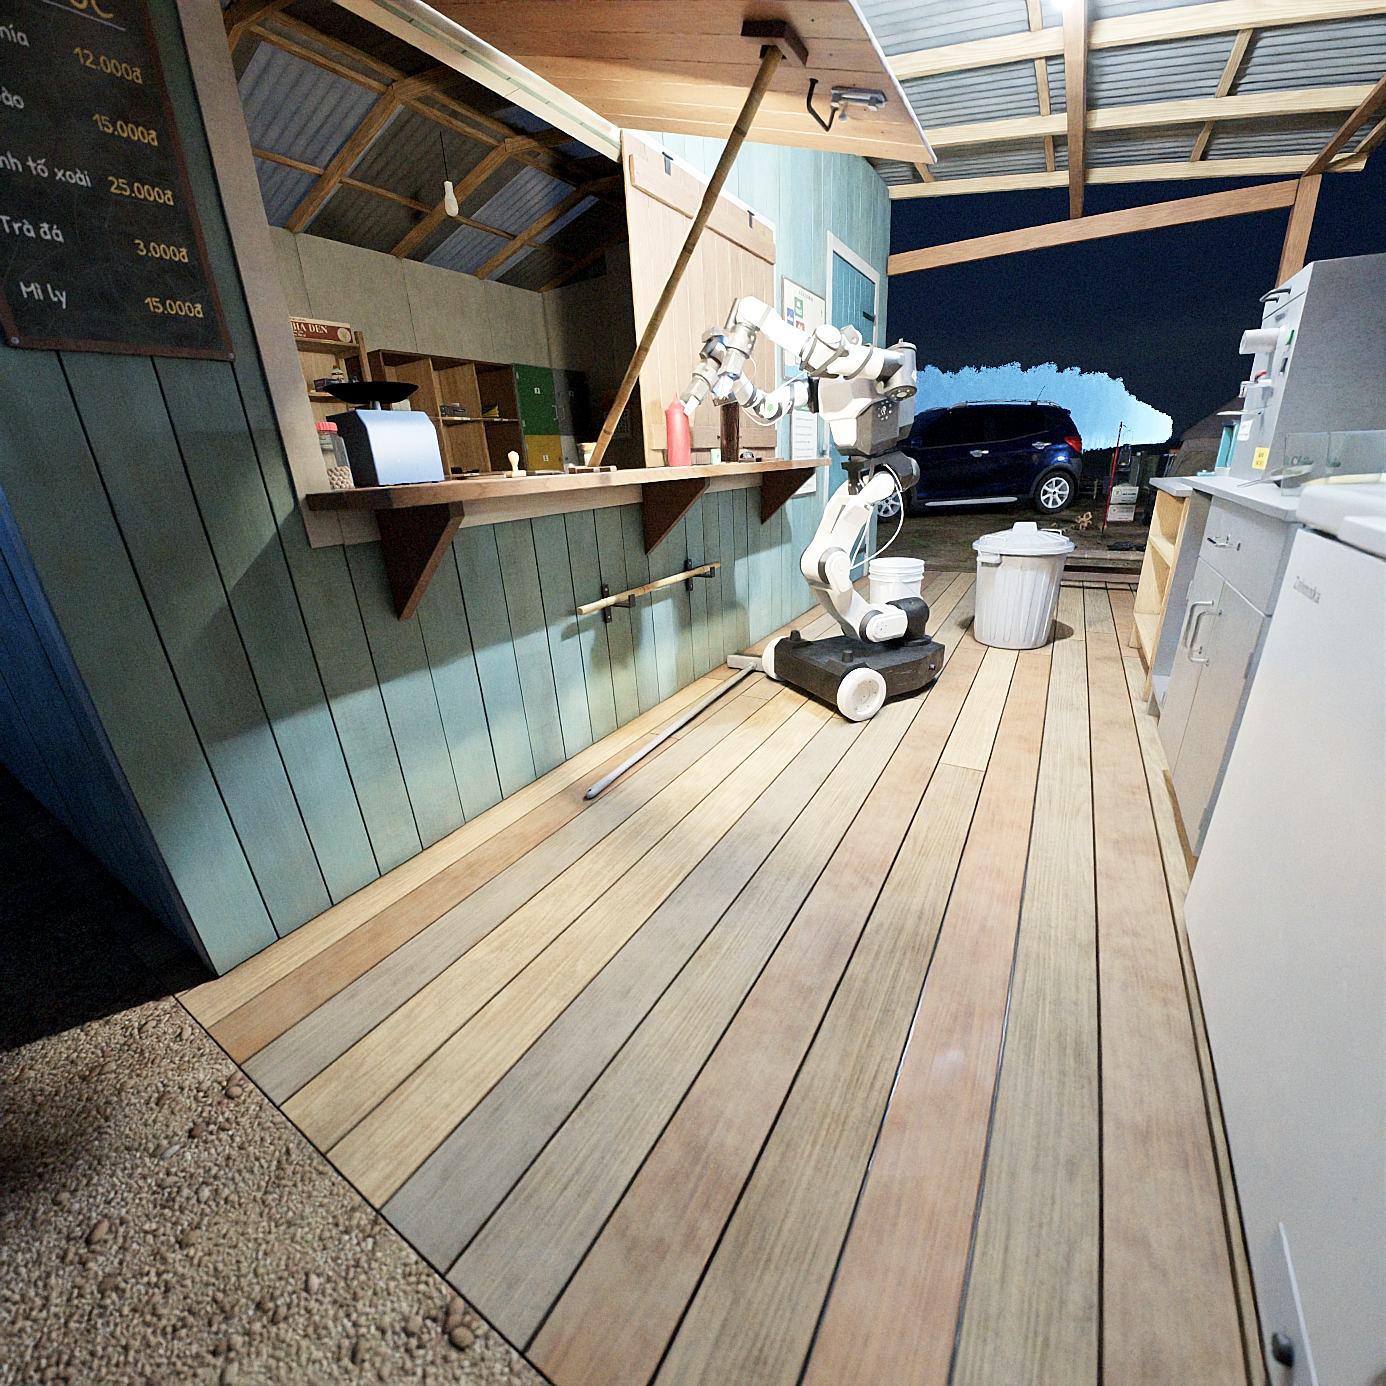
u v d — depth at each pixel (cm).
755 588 314.0
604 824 168.2
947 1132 86.2
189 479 105.4
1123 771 178.8
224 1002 115.1
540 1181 83.1
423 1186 83.0
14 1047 106.0
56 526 91.1
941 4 230.8
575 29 119.3
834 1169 82.6
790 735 215.8
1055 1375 61.2
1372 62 228.8
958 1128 86.7
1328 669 74.0
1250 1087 74.7
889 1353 64.1
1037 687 245.3
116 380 94.4
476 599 163.4
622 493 208.7
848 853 149.9
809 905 133.2
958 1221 75.6
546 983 116.6
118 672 100.5
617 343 558.5
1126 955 114.2
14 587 102.6
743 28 100.7
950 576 469.2
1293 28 217.9
